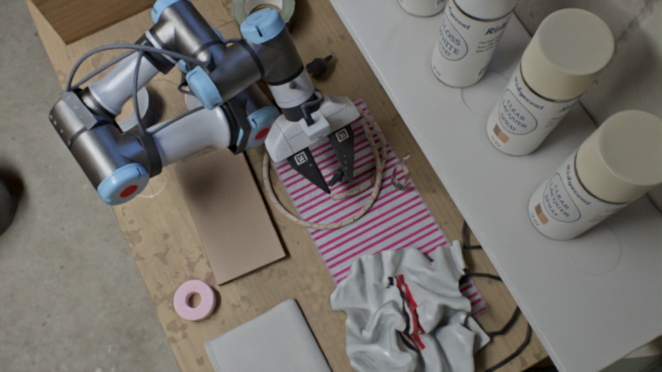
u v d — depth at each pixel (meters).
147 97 1.185
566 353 0.647
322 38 1.270
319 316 1.090
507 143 0.694
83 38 1.291
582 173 0.545
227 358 1.065
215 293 1.109
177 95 1.240
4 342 1.961
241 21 1.231
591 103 0.723
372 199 1.142
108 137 0.905
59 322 1.975
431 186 1.159
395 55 0.768
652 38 0.585
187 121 0.970
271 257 1.108
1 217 1.994
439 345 1.060
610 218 0.692
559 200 0.606
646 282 0.667
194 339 1.085
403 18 0.785
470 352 1.018
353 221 1.134
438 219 1.138
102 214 2.087
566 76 0.537
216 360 1.065
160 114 1.228
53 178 2.135
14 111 2.225
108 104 0.920
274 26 0.877
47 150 2.170
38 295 2.006
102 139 0.900
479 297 1.088
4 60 2.295
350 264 1.115
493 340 1.066
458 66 0.702
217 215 1.137
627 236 0.684
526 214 0.697
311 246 1.131
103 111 0.921
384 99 1.221
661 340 0.824
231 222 1.131
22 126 2.204
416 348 1.059
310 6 1.296
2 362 1.941
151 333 1.953
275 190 1.168
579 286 0.669
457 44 0.665
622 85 0.657
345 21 0.794
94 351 1.942
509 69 0.756
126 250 2.043
